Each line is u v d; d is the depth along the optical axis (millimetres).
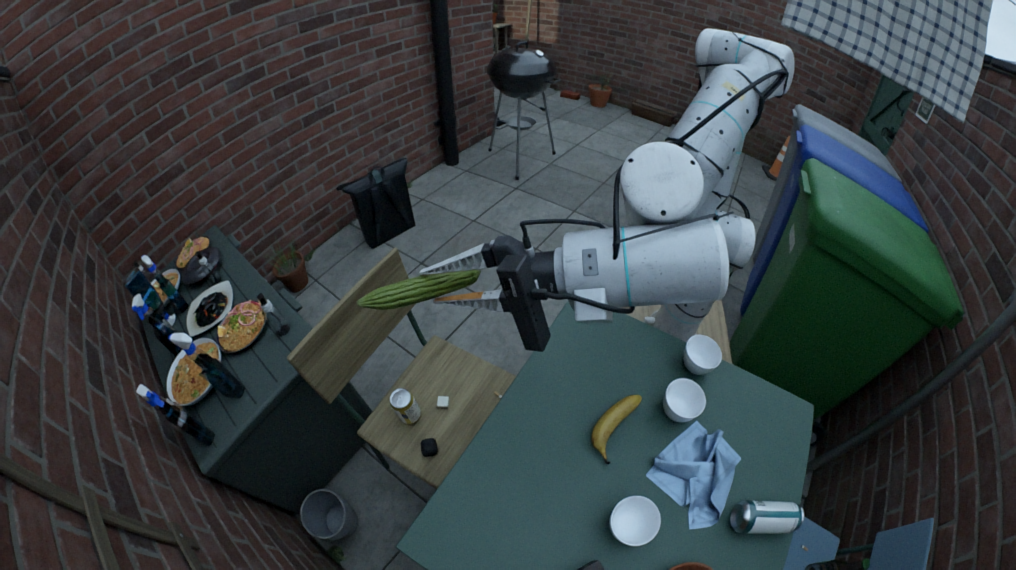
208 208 1345
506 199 2386
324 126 1712
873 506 713
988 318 456
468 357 1109
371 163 2151
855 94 1956
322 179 1895
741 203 702
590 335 833
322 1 1226
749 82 418
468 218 2256
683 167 371
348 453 1271
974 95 469
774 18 2006
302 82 1441
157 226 1123
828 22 361
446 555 540
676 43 2781
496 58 2009
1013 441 249
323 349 771
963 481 378
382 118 2024
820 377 1061
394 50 1784
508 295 407
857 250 698
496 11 3429
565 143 2948
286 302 1042
